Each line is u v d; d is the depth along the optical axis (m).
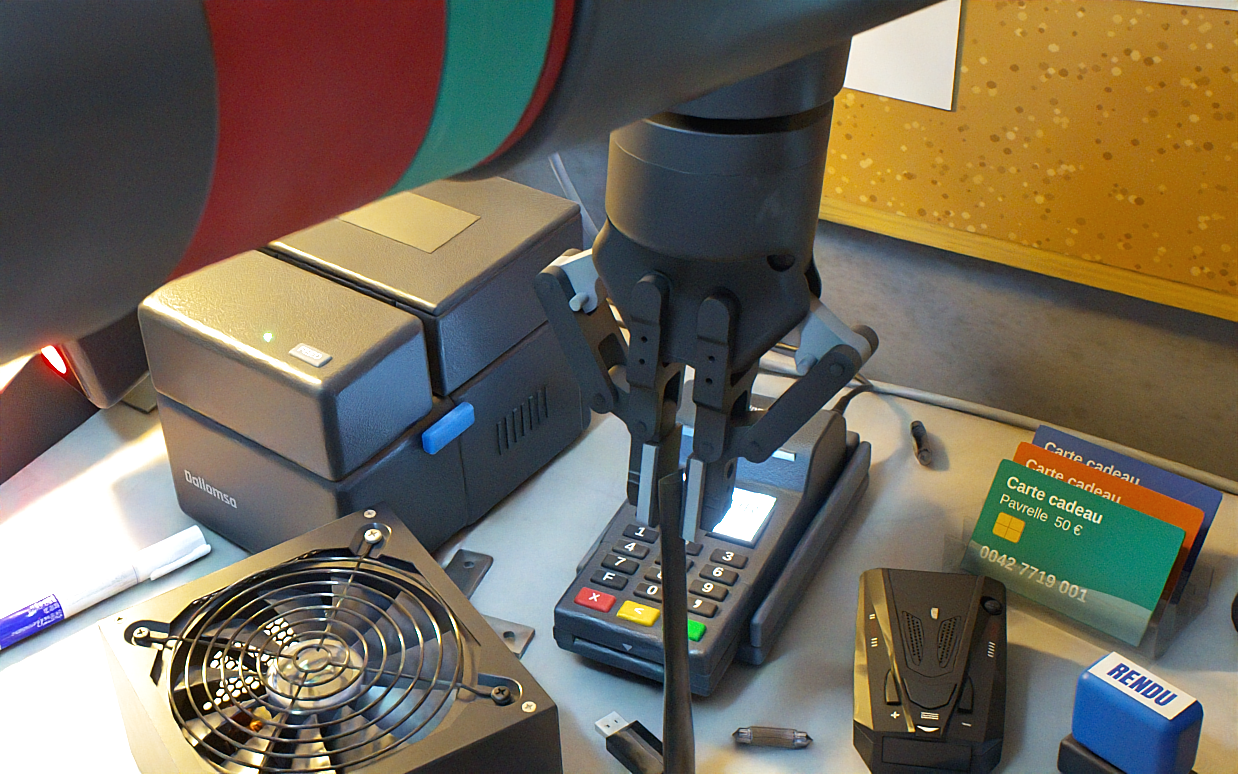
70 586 0.974
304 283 0.926
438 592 0.804
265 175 0.294
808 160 0.617
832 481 0.899
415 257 0.924
